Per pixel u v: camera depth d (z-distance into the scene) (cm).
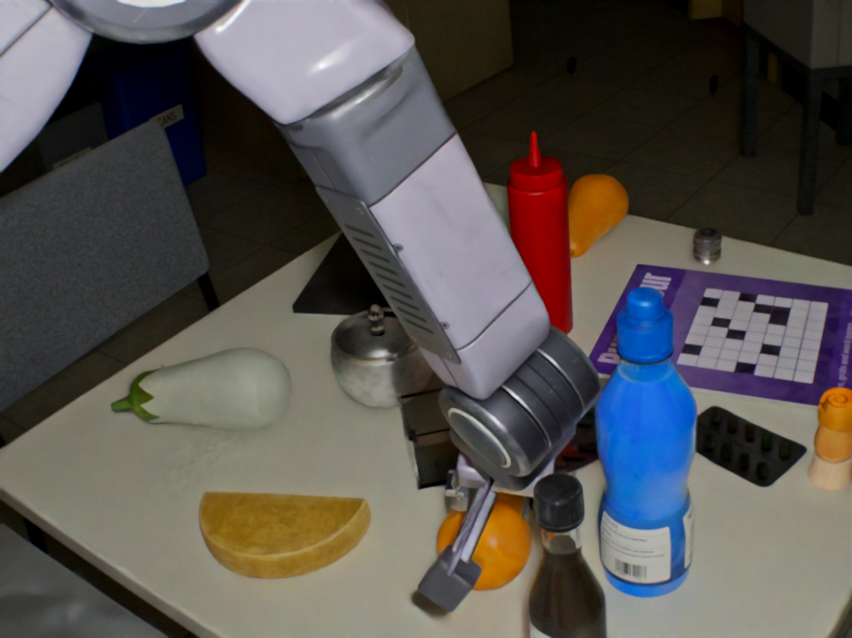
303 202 312.1
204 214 313.1
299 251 284.7
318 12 34.4
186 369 91.2
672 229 116.9
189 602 75.4
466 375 45.2
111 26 30.9
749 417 86.8
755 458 82.1
